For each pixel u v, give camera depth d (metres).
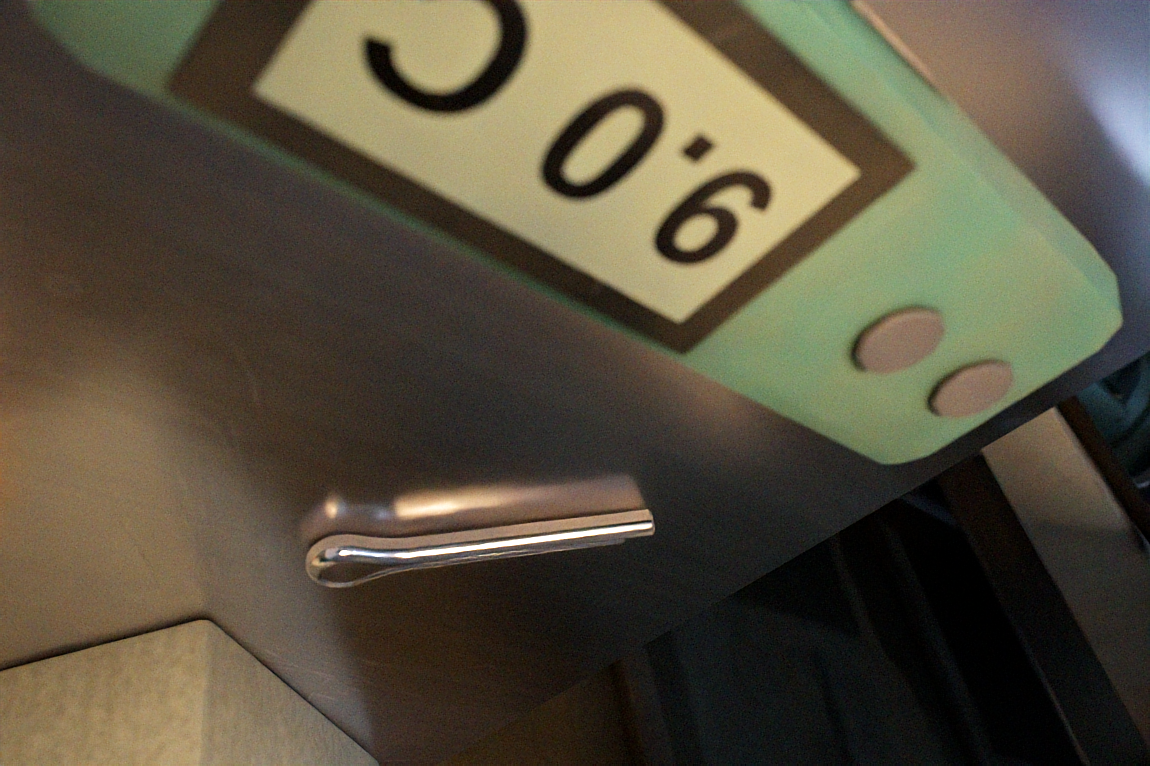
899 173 0.115
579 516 0.216
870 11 0.128
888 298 0.135
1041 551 0.556
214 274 0.142
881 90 0.109
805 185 0.113
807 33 0.101
